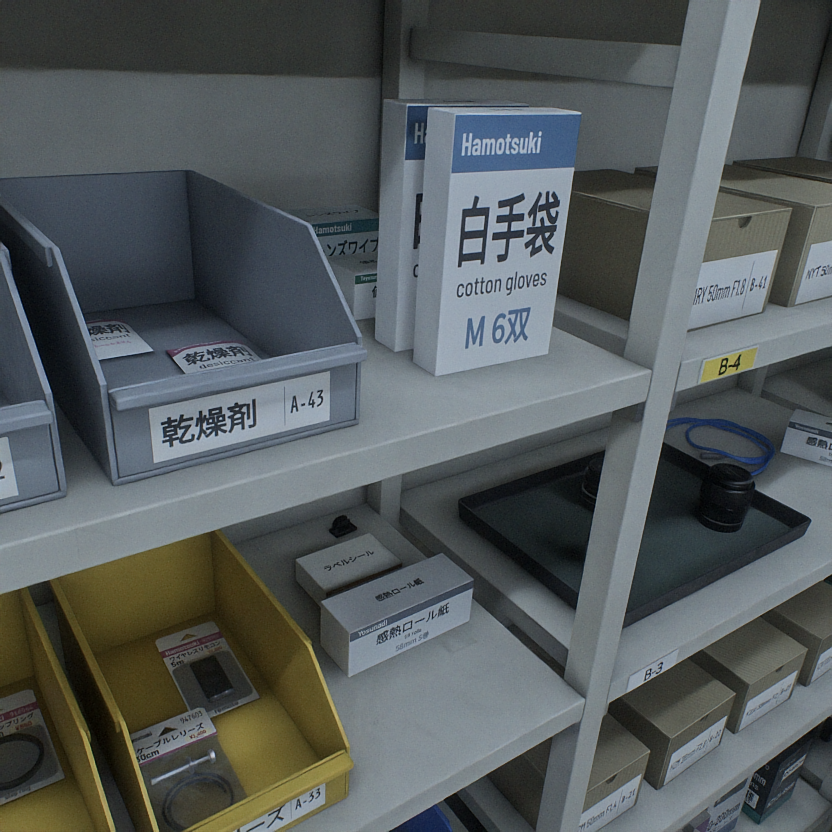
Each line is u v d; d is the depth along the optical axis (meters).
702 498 1.151
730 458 1.353
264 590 0.787
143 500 0.458
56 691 0.694
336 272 0.763
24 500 0.443
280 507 0.508
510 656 0.901
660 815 1.166
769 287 0.834
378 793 0.732
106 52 0.753
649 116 1.201
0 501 0.434
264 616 0.798
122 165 0.800
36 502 0.446
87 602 0.831
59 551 0.432
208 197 0.685
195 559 0.889
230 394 0.488
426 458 0.566
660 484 1.259
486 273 0.629
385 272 0.674
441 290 0.612
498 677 0.871
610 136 1.171
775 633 1.374
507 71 1.021
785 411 1.553
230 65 0.822
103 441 0.461
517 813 1.155
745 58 0.593
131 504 0.453
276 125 0.875
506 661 0.894
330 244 0.821
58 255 0.463
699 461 1.284
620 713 1.230
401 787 0.739
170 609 0.896
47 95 0.739
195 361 0.611
